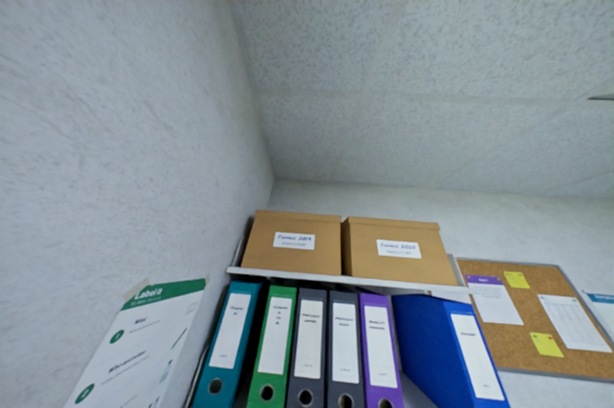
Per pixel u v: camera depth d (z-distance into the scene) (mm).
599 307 687
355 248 536
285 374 370
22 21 118
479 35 372
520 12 336
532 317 660
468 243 837
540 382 569
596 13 330
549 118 539
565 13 333
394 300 657
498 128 592
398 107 549
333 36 395
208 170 356
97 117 165
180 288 312
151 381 270
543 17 340
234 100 432
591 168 746
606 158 683
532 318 658
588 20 339
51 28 131
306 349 393
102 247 182
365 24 371
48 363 151
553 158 707
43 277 142
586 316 660
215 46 330
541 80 444
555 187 908
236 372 373
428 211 938
